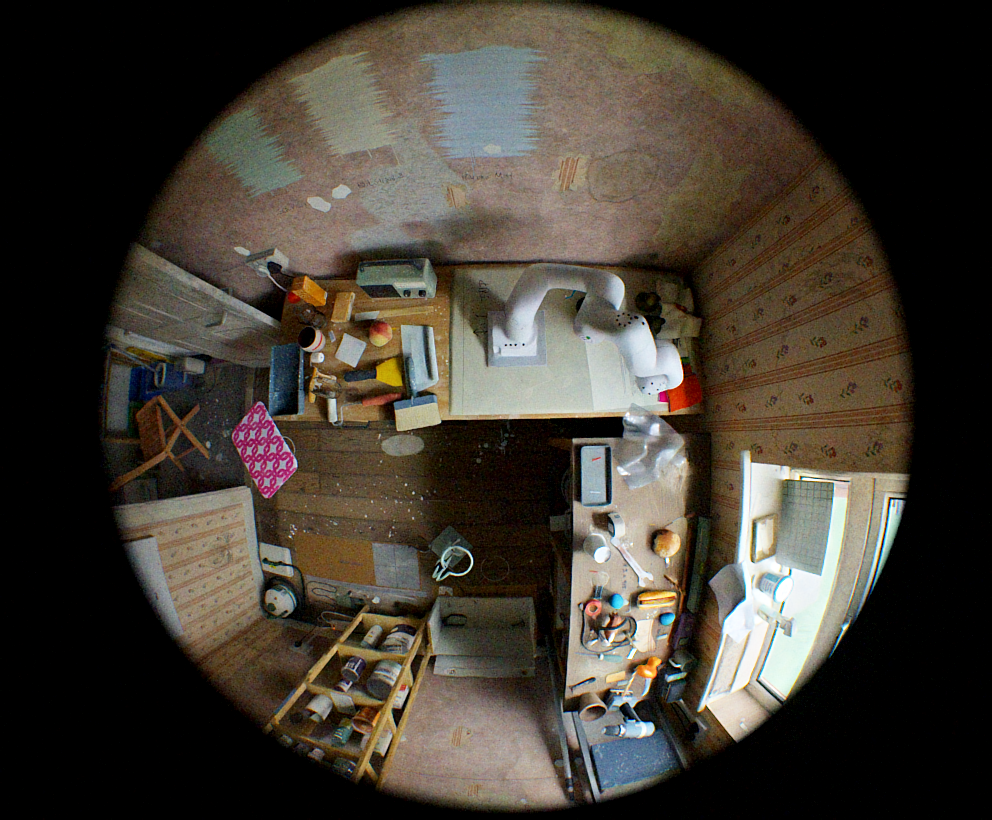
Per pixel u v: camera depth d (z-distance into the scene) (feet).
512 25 0.792
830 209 1.166
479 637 4.993
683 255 3.031
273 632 4.562
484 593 5.431
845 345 1.343
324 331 3.264
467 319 3.274
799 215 1.513
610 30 0.757
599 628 2.859
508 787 1.892
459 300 3.296
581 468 3.048
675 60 0.852
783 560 2.249
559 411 3.177
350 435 5.748
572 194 2.245
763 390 2.311
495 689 4.041
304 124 1.240
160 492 5.513
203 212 1.638
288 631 4.786
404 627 4.852
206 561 3.831
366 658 3.834
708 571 2.946
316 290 3.074
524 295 2.295
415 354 3.224
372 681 3.334
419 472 5.686
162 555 2.759
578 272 2.117
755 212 2.030
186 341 3.478
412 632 4.807
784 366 2.023
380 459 5.706
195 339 3.458
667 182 1.952
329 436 5.743
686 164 1.708
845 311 1.297
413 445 5.735
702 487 3.093
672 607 2.943
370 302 3.297
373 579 5.440
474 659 4.721
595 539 2.926
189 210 1.516
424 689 3.925
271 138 1.243
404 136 1.566
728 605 2.322
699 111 1.187
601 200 2.293
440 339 3.251
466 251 3.152
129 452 4.808
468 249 3.114
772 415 2.193
